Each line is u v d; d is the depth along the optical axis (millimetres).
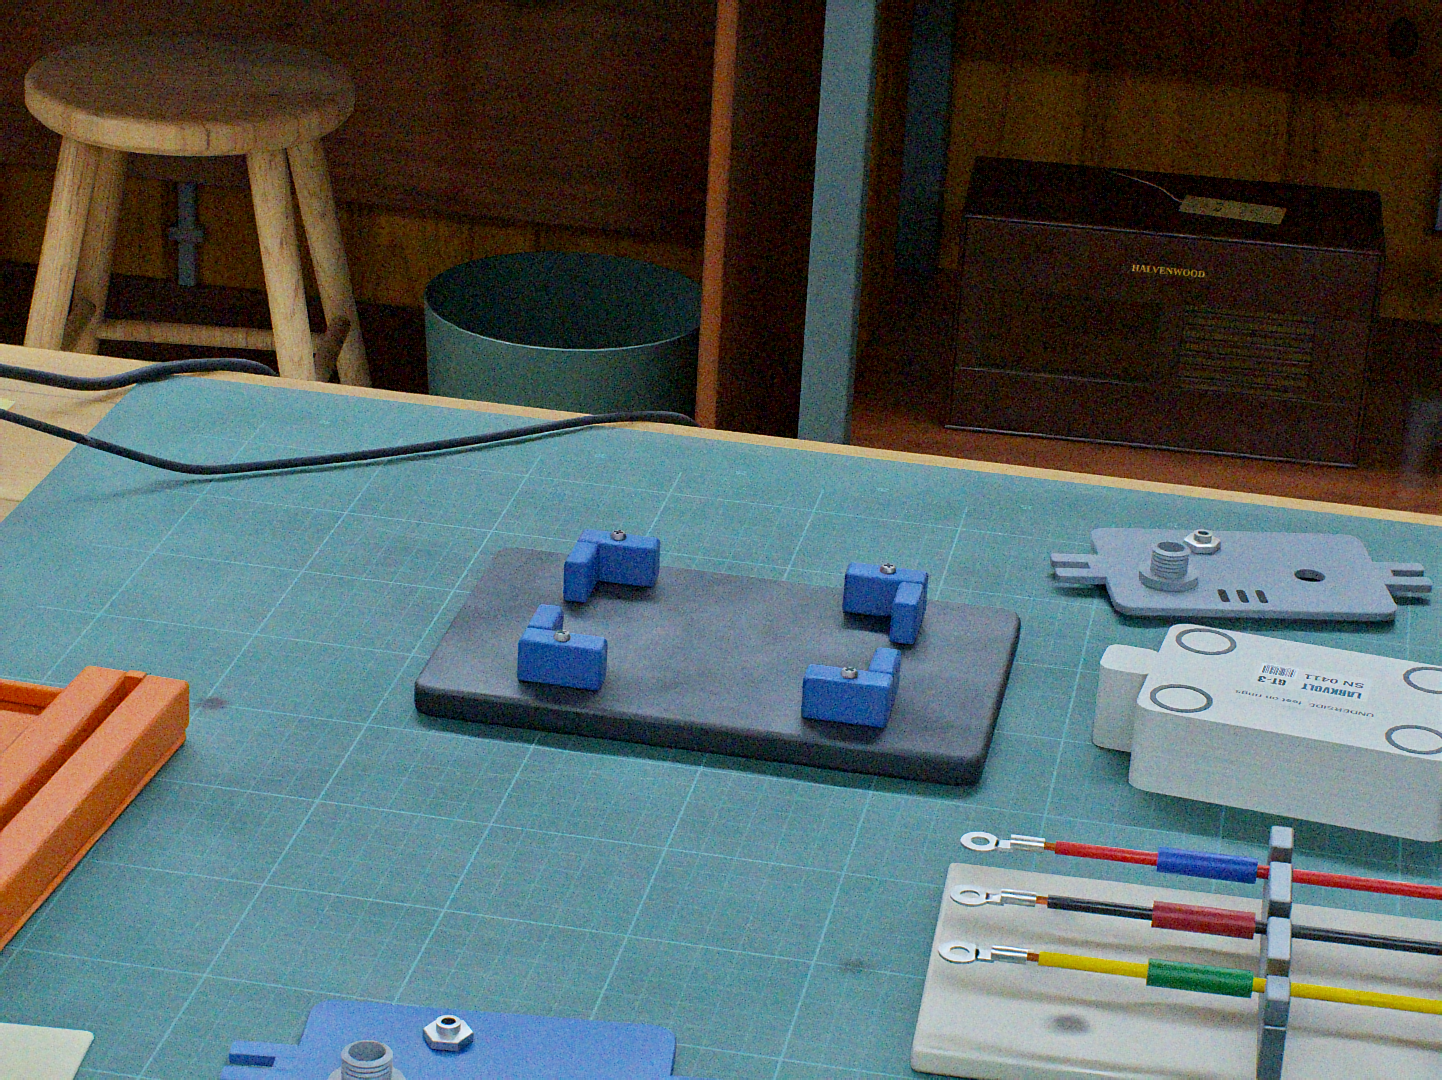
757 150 3080
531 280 3340
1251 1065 900
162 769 1031
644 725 1058
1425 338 3460
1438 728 1040
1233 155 3542
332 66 3291
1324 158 3526
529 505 1221
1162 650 1079
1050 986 930
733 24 2899
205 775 1029
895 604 1107
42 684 1077
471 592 1132
